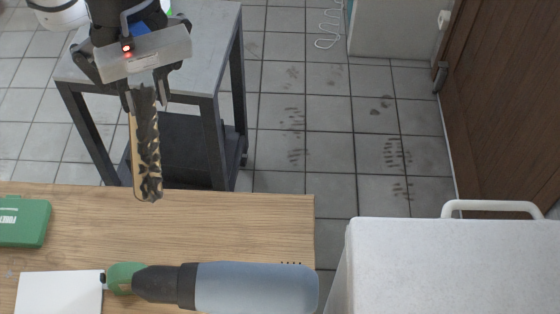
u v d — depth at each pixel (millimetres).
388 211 1829
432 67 2214
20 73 2209
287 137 2016
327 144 2000
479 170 1682
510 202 895
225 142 1725
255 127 2042
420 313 761
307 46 2324
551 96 1199
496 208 894
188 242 793
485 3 1639
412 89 2182
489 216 1558
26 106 2092
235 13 1296
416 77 2226
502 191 1468
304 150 1980
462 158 1835
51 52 2289
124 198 837
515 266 806
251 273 509
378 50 2252
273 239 800
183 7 1309
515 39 1410
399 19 2095
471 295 778
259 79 2196
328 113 2092
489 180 1591
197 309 513
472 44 1769
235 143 1723
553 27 1183
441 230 846
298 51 2303
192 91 1136
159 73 538
